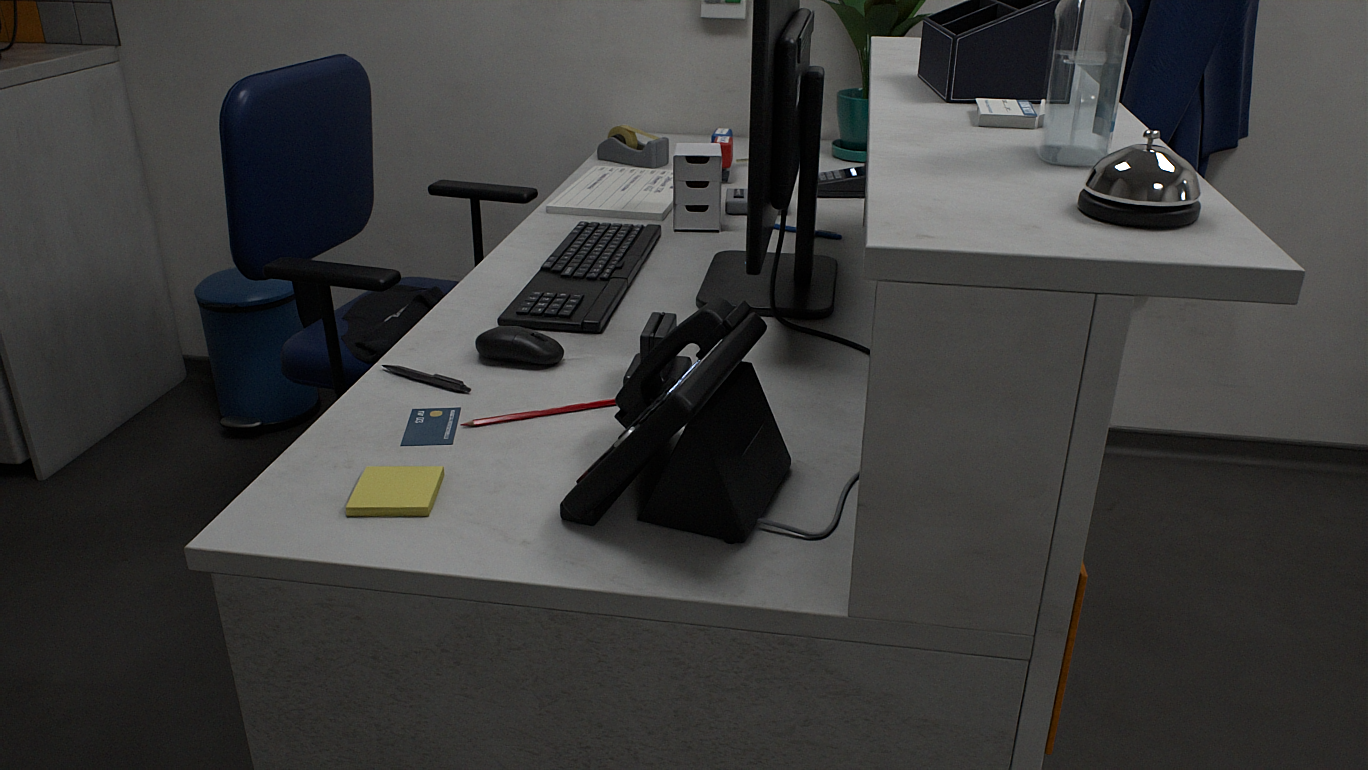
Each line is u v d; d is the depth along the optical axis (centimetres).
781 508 100.0
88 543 224.6
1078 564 80.1
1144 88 215.4
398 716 98.1
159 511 236.1
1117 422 260.3
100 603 206.1
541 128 252.8
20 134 233.1
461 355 131.8
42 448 246.5
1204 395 253.9
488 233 266.4
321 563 91.9
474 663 93.9
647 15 238.0
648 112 247.1
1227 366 250.0
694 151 175.2
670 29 238.5
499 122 253.9
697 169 174.0
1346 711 181.0
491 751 98.1
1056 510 78.7
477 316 143.5
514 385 124.0
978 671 85.5
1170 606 207.0
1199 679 188.1
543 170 257.1
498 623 91.5
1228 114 220.6
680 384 89.9
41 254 241.8
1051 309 72.1
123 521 232.3
